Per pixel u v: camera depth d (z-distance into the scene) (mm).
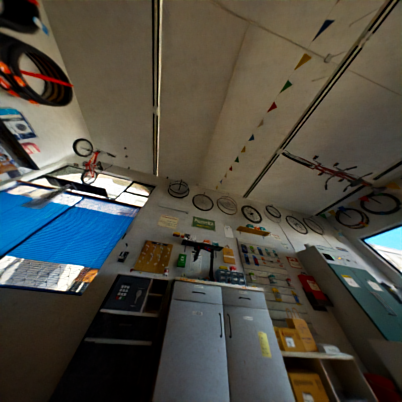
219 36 1706
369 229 3266
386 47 1684
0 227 1607
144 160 3152
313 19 1567
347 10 1508
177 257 1853
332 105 2152
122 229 2046
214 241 2124
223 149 2822
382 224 3079
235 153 2871
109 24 1693
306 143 2619
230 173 3266
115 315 998
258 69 1904
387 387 1168
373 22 1307
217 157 2970
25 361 930
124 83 2119
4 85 1345
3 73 1303
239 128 2497
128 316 1013
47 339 1027
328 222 4169
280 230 3081
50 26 1737
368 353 1446
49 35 1752
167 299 1440
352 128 2375
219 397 805
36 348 983
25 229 1667
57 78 1788
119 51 1862
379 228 3109
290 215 3823
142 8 1588
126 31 1726
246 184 3490
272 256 2335
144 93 2197
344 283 1790
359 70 1846
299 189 3498
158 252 1819
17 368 902
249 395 842
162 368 831
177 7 1567
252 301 1296
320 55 1761
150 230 2082
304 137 2539
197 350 934
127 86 2144
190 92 2148
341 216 3902
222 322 1099
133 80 2084
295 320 1436
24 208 1877
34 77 1713
